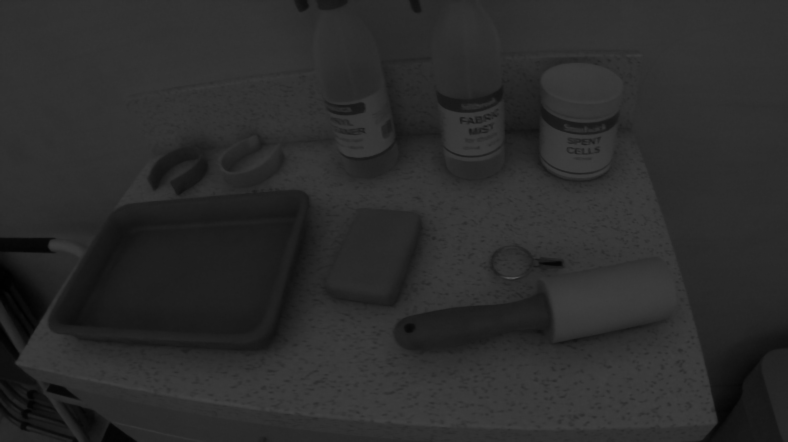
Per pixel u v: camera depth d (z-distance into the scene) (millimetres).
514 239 461
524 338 384
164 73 610
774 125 522
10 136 737
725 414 1060
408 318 375
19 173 807
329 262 480
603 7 470
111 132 700
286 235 514
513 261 442
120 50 589
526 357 371
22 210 894
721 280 740
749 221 640
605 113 441
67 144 732
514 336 387
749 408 772
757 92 497
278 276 430
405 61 547
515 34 512
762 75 480
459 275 442
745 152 559
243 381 397
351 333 416
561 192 496
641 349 355
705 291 766
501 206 496
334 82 479
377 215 481
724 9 439
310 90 584
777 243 660
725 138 552
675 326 362
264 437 467
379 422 355
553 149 491
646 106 544
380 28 531
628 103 529
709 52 478
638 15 468
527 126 576
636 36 485
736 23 446
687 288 767
